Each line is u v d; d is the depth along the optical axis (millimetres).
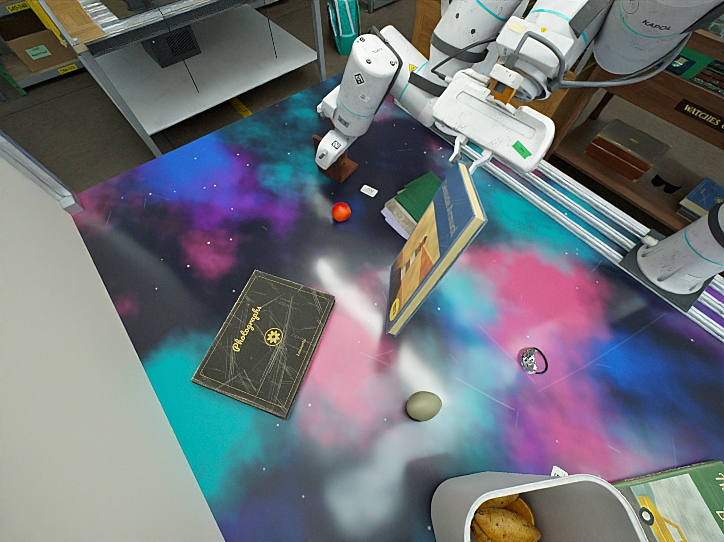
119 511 418
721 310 789
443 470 639
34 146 2250
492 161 1058
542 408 695
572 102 1914
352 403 698
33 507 327
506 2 521
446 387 715
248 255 879
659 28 352
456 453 654
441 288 833
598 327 784
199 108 2099
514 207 965
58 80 2625
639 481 617
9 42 2327
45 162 2175
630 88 1498
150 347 756
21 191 757
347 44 2737
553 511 507
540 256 882
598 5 391
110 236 907
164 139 2292
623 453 655
